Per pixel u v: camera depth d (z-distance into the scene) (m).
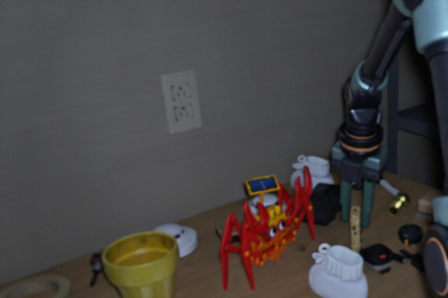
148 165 0.984
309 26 1.169
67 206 0.899
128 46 0.903
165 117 0.984
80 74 0.860
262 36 1.089
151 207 1.010
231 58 1.051
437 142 1.644
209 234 0.985
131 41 0.904
